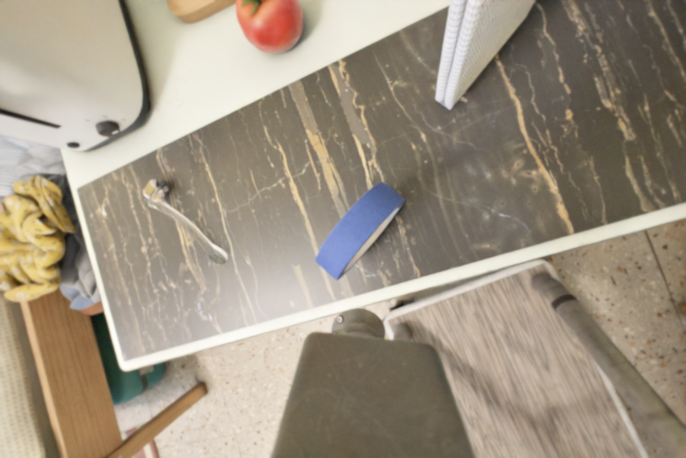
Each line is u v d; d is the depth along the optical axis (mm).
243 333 359
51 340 825
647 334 872
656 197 256
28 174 676
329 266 242
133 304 396
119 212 399
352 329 123
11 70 259
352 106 320
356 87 319
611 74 263
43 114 310
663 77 254
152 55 386
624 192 262
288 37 308
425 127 302
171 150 378
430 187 302
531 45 278
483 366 848
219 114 363
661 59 254
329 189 328
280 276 343
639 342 877
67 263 652
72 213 622
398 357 62
